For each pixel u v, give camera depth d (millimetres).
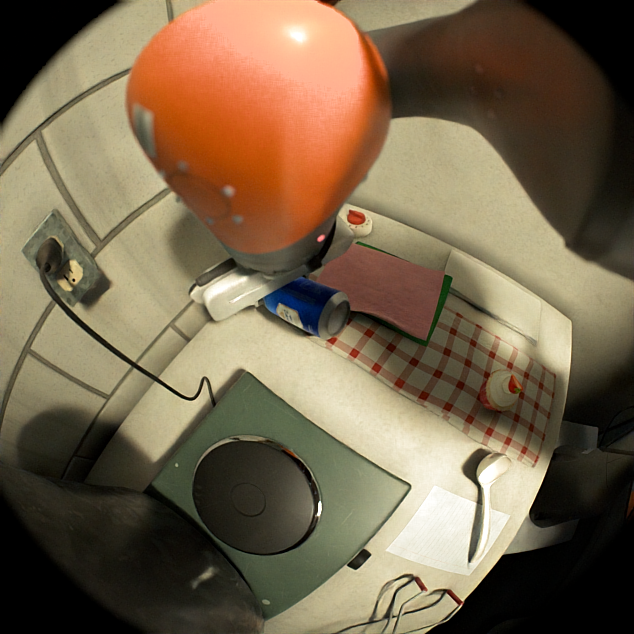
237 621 58
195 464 231
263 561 159
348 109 57
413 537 212
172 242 312
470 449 277
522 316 381
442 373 350
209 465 220
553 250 335
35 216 102
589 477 146
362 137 75
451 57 51
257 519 184
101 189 173
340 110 56
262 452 231
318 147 66
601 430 392
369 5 151
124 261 253
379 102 65
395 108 122
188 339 441
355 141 74
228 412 272
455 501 234
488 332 378
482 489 227
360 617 121
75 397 227
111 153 157
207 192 82
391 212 587
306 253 176
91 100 84
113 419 316
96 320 242
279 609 108
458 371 348
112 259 234
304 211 104
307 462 235
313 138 61
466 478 252
